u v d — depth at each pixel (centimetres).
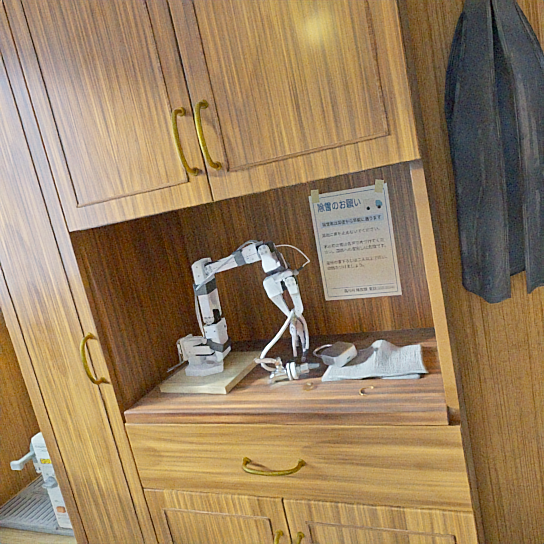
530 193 86.1
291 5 63.4
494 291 92.6
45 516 128.0
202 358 103.1
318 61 63.8
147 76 73.5
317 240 109.1
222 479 87.9
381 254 104.6
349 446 76.4
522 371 101.8
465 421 91.5
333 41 62.5
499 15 81.8
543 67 82.8
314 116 65.8
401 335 103.1
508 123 89.2
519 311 99.1
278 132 68.2
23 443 157.6
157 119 74.7
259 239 114.5
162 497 94.7
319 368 94.4
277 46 65.3
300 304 92.9
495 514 111.8
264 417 80.8
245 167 71.1
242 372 97.4
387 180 100.4
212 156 72.8
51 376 98.0
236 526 89.4
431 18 92.1
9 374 156.2
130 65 74.1
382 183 100.8
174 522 95.2
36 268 92.1
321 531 82.5
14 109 84.6
